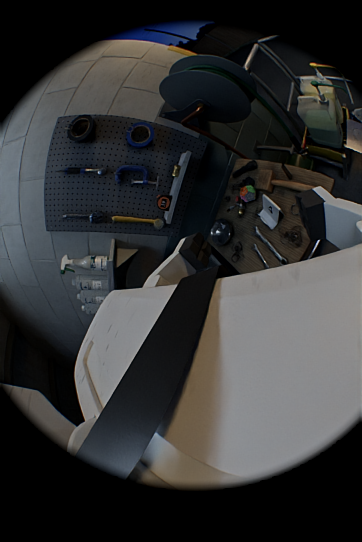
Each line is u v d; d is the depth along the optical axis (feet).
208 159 1.935
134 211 1.870
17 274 1.057
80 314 2.436
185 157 1.451
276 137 2.042
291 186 1.230
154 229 2.194
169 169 1.733
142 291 0.169
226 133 1.723
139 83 0.689
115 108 0.855
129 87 0.684
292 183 1.209
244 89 0.626
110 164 1.315
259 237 1.776
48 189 0.966
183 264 0.266
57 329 2.241
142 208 1.903
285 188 1.381
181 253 0.259
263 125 1.779
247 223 1.987
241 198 1.896
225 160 2.053
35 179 0.764
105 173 1.285
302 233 1.246
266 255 1.700
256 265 1.842
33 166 0.624
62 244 1.549
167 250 2.648
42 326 1.883
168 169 1.727
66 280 1.872
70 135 0.674
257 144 2.026
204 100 0.782
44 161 0.725
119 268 2.363
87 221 1.573
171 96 0.805
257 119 1.659
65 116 0.484
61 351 2.760
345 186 1.766
